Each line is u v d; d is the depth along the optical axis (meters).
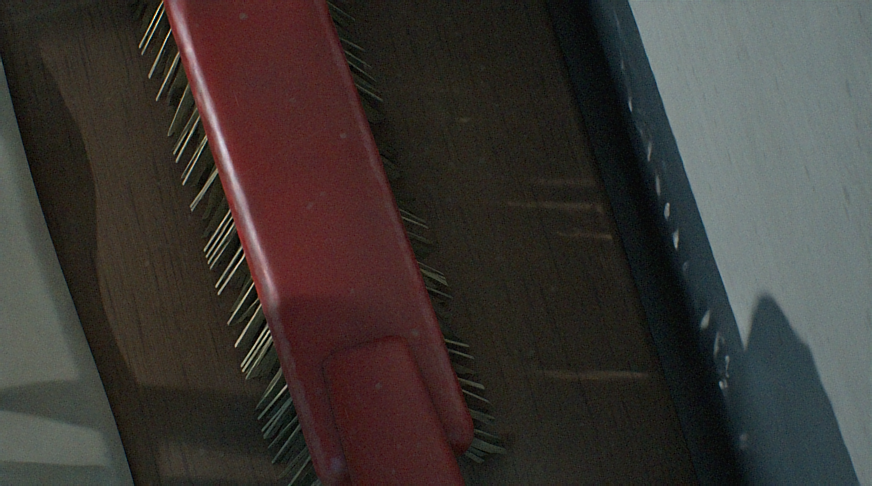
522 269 0.618
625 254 0.620
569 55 0.720
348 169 0.563
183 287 0.619
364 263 0.555
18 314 0.617
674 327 0.659
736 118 0.501
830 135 0.424
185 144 0.621
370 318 0.550
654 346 0.612
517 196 0.624
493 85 0.634
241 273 0.609
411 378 0.540
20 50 0.642
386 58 0.638
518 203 0.624
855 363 0.452
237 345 0.614
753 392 0.566
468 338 0.613
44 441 0.606
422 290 0.556
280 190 0.561
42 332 0.615
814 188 0.448
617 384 0.608
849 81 0.401
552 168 0.626
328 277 0.553
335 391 0.541
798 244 0.474
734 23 0.478
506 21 0.640
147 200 0.627
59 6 0.645
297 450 0.595
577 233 0.621
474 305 0.615
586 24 0.671
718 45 0.500
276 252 0.557
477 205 0.624
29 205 0.624
